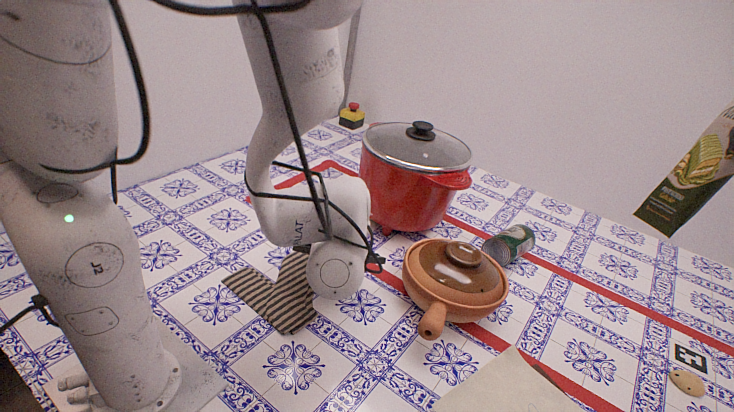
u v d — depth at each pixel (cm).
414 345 65.1
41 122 25.5
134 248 35.5
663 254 95.4
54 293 32.8
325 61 31.7
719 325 77.2
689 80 83.6
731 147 44.9
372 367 60.9
